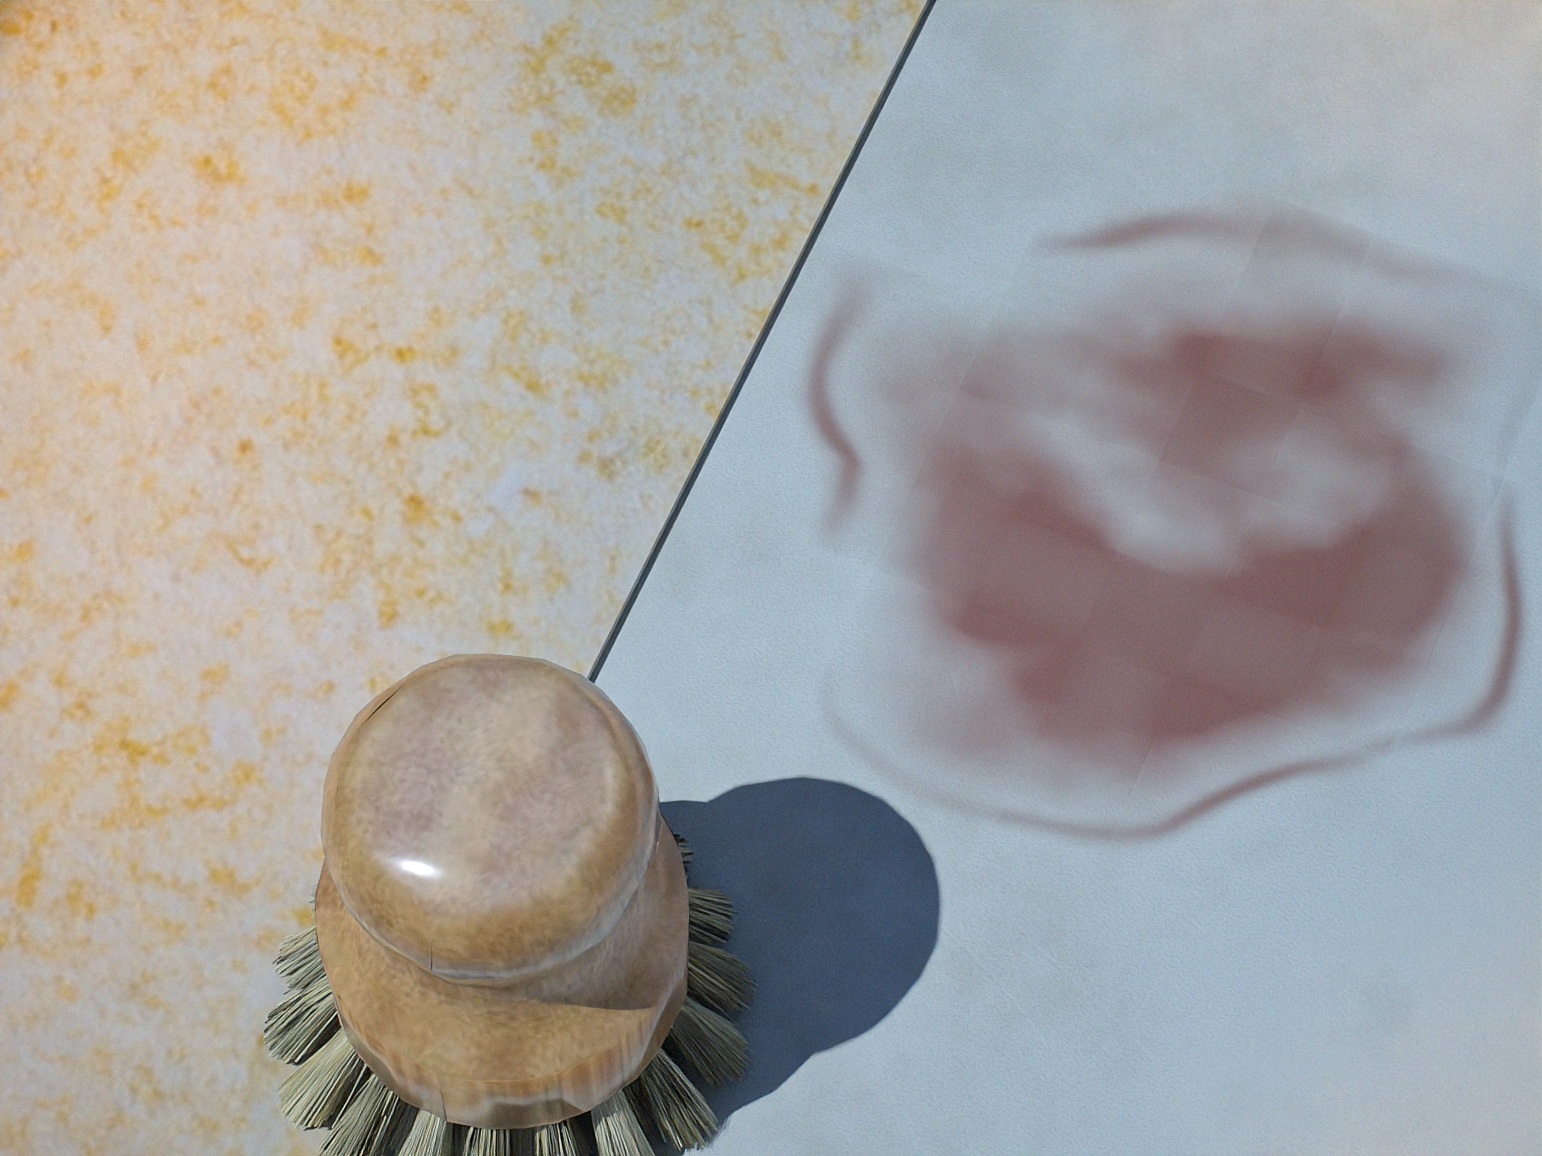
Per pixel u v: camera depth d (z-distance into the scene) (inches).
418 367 26.65
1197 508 26.10
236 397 26.60
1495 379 26.42
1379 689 25.50
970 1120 24.38
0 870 25.21
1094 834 25.15
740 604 25.92
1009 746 25.40
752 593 25.95
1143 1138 24.30
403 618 25.86
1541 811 25.11
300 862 25.16
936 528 26.10
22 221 27.24
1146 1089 24.43
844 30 27.66
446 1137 23.72
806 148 27.26
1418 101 27.36
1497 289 26.71
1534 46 27.51
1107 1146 24.28
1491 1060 24.43
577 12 27.80
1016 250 26.97
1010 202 27.13
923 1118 24.40
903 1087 24.49
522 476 26.27
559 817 21.76
